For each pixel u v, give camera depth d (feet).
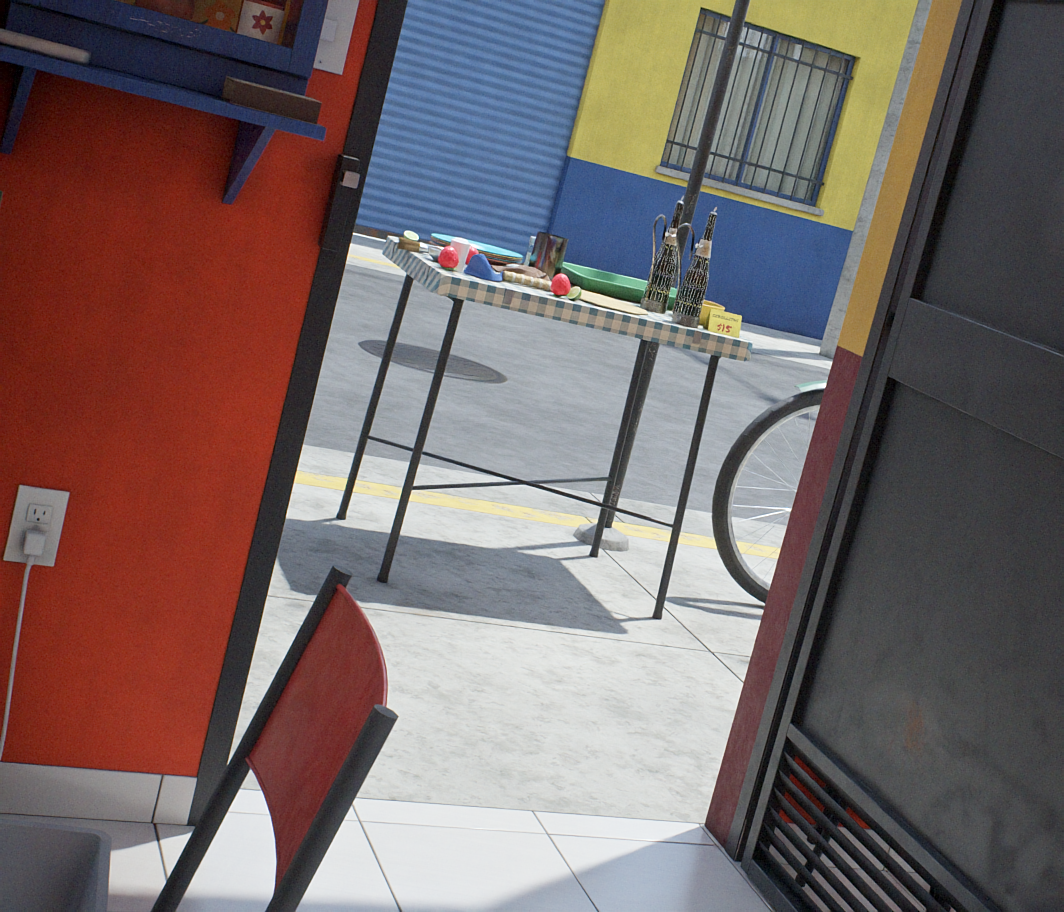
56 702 8.474
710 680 13.723
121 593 8.480
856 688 9.506
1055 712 7.957
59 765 8.552
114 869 8.254
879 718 9.250
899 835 8.789
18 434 8.109
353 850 9.127
